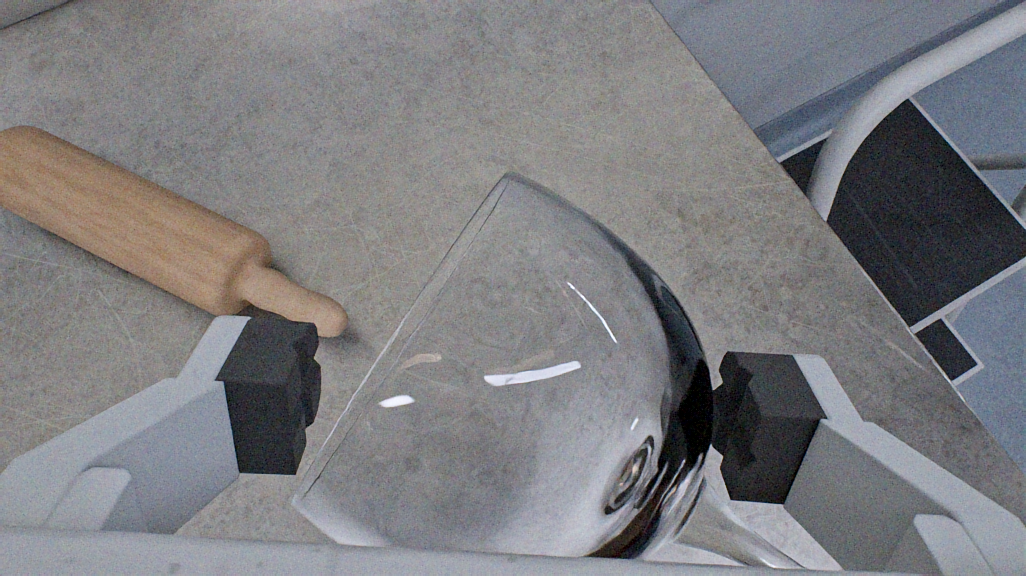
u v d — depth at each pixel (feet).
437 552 0.209
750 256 1.109
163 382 0.298
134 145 1.191
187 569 0.193
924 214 2.719
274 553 0.202
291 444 0.324
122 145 1.191
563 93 1.220
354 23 1.277
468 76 1.234
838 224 2.707
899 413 1.020
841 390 0.333
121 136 1.197
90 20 1.286
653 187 1.154
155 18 1.286
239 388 0.306
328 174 1.168
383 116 1.207
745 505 0.977
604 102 1.213
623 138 1.187
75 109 1.218
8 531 0.201
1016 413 3.937
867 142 2.834
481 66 1.241
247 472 0.334
